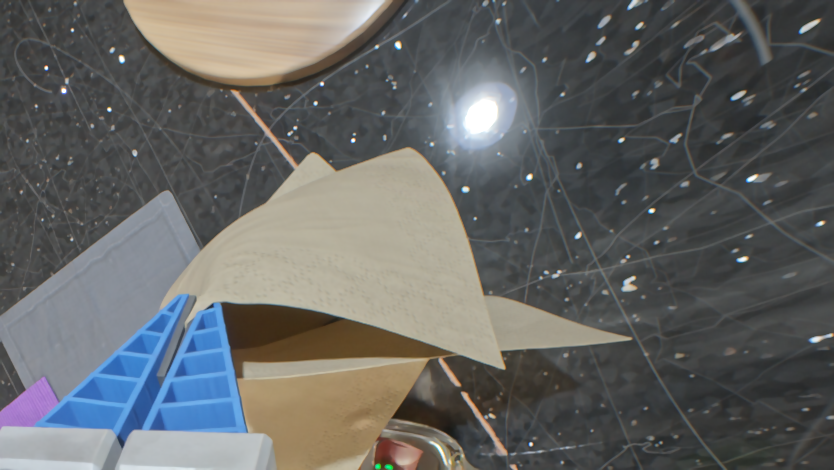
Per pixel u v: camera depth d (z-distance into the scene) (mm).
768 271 246
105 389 141
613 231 256
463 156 273
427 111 275
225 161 323
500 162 267
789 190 242
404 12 271
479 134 268
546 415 283
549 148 259
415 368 303
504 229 273
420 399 308
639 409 266
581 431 277
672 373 259
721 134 244
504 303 251
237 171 321
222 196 328
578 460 281
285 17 277
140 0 306
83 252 371
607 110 251
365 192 213
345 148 295
